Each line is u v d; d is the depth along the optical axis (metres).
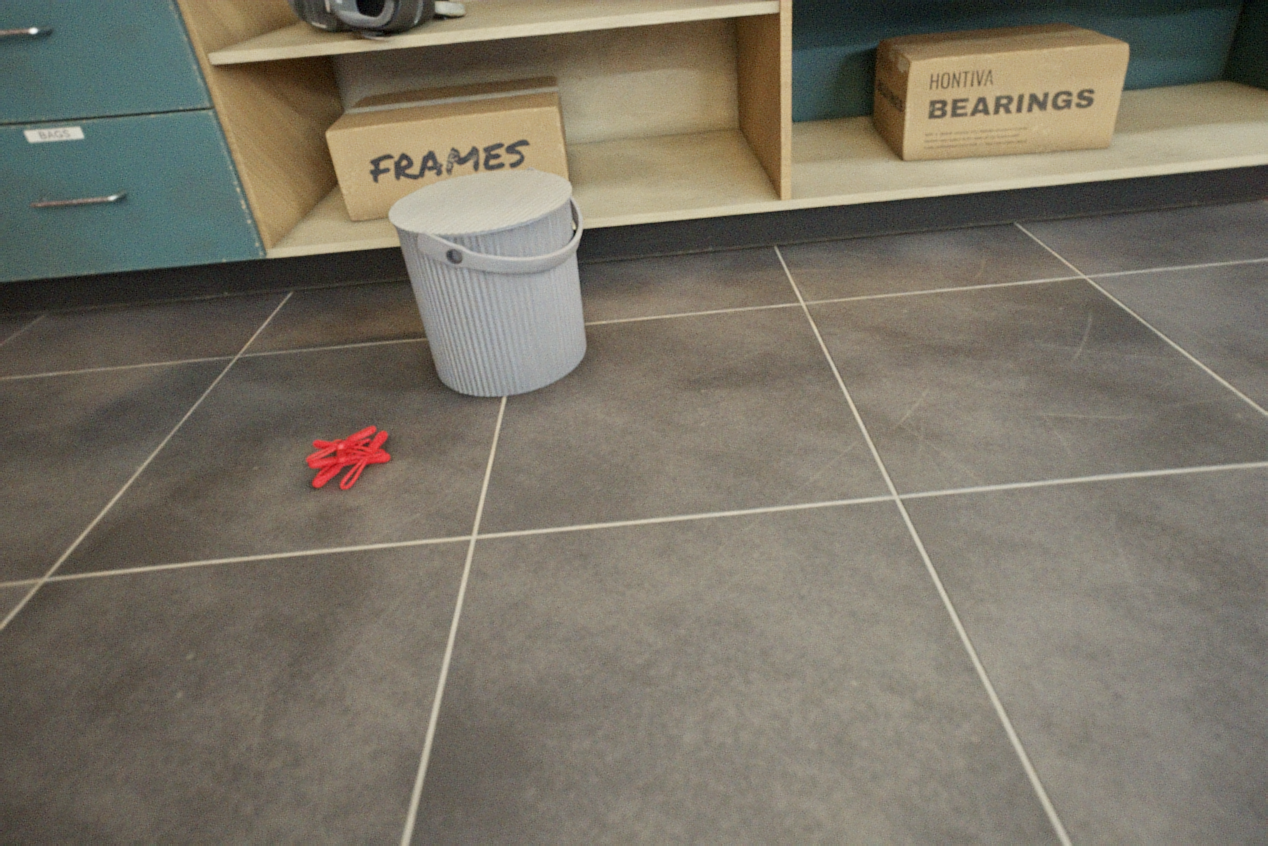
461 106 1.560
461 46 1.830
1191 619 0.719
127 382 1.283
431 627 0.780
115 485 1.035
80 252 1.422
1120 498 0.862
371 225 1.527
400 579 0.842
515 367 1.132
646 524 0.887
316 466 0.998
